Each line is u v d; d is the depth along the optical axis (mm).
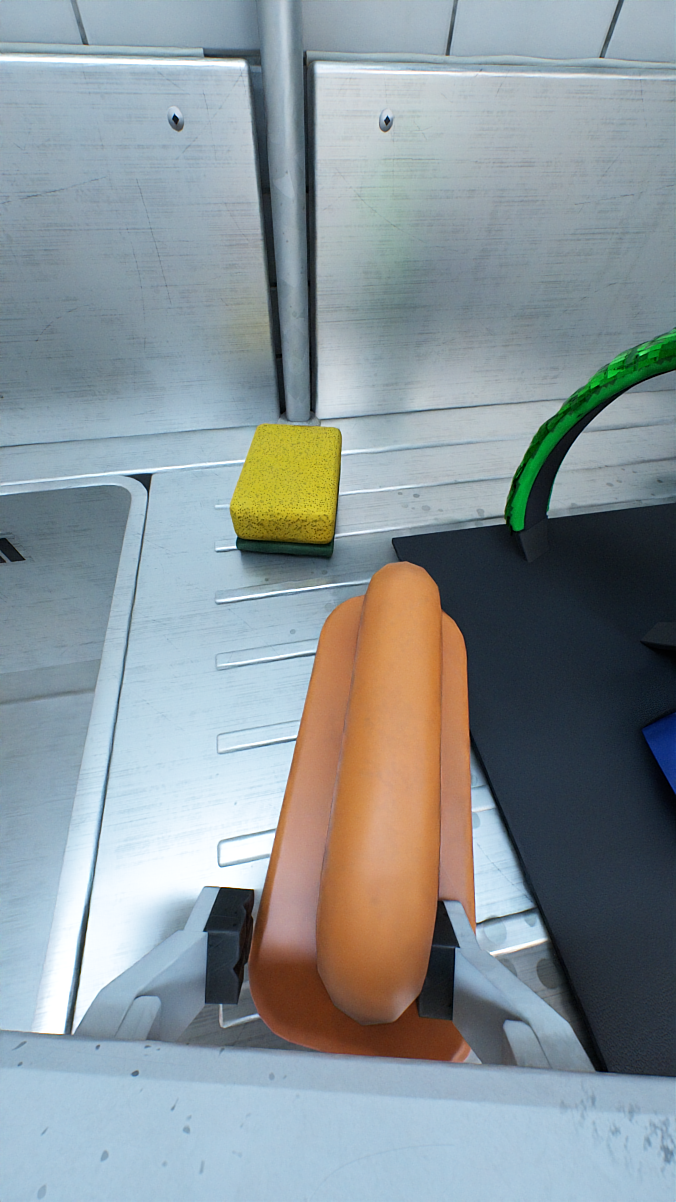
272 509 229
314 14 204
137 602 237
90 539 341
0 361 281
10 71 189
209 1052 63
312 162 233
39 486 300
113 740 188
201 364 307
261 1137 53
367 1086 59
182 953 88
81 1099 56
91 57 191
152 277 260
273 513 230
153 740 187
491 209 263
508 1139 53
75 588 383
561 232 281
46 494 301
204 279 265
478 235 273
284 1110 55
